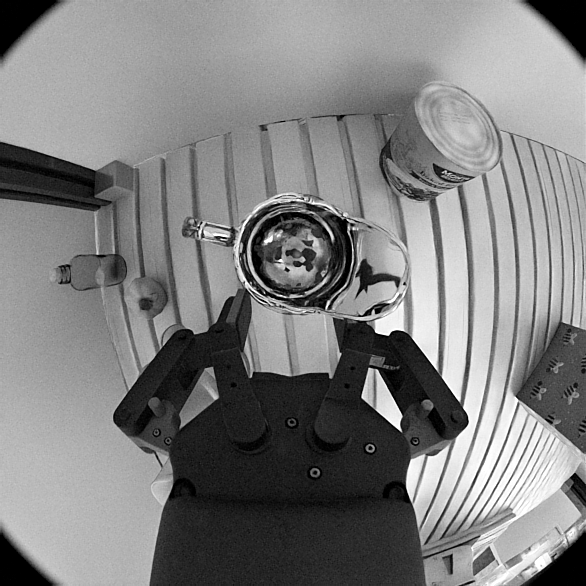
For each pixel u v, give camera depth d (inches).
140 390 3.11
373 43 3.91
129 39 2.43
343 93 6.58
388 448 2.49
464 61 3.67
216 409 3.03
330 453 2.47
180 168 8.99
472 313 8.89
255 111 7.37
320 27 3.44
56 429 5.65
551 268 7.94
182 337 4.15
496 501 10.51
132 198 9.37
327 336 9.93
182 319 9.92
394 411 9.68
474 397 9.25
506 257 8.21
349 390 3.07
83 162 6.89
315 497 2.01
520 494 10.12
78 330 8.35
